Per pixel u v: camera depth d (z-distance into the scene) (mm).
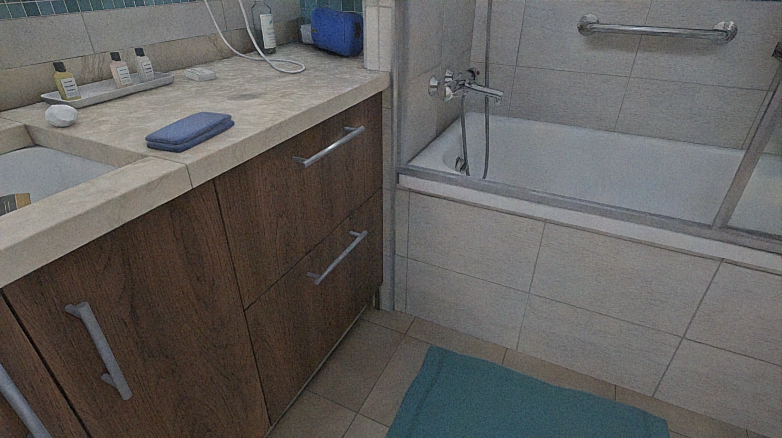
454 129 1625
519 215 1181
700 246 1000
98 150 693
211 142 682
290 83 1008
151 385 669
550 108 1685
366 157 1157
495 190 1174
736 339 1079
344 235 1146
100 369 582
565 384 1309
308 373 1142
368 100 1093
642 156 1560
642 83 1512
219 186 701
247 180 758
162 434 714
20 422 504
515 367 1363
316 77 1061
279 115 802
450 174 1262
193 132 662
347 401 1254
